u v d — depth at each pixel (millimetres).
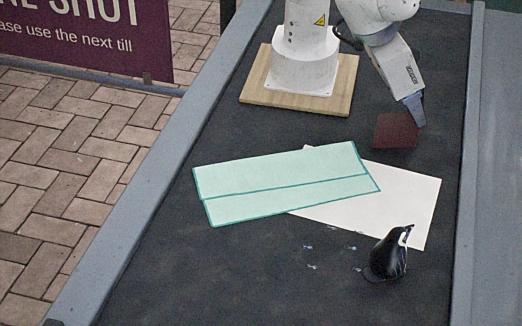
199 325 867
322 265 949
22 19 1835
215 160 1114
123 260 931
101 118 2578
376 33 977
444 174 1103
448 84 1303
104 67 1872
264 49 1364
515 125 1219
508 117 1237
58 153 2411
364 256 963
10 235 2107
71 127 2528
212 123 1189
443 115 1226
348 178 1087
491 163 1137
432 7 1536
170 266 939
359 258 960
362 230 1002
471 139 1156
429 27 1470
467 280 920
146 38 1767
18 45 1902
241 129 1178
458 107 1246
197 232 990
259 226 1002
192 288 911
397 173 1101
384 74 1000
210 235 986
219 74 1286
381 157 1131
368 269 940
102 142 2466
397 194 1063
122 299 894
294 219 1015
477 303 913
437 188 1076
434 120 1214
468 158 1117
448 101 1260
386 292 915
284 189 1063
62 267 2018
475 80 1295
